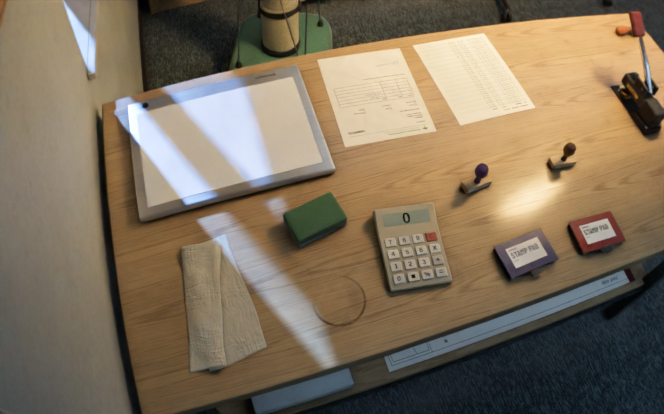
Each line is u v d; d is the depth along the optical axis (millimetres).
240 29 2353
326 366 957
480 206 1159
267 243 1059
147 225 1044
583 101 1357
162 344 934
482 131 1260
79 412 625
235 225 1069
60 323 658
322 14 2703
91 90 1166
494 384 1887
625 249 1152
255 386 923
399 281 1034
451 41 1400
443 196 1159
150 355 921
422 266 1055
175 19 2590
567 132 1295
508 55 1403
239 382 922
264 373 936
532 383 1903
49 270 667
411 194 1152
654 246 1166
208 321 954
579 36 1491
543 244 1114
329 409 1780
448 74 1337
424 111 1268
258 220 1080
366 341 988
